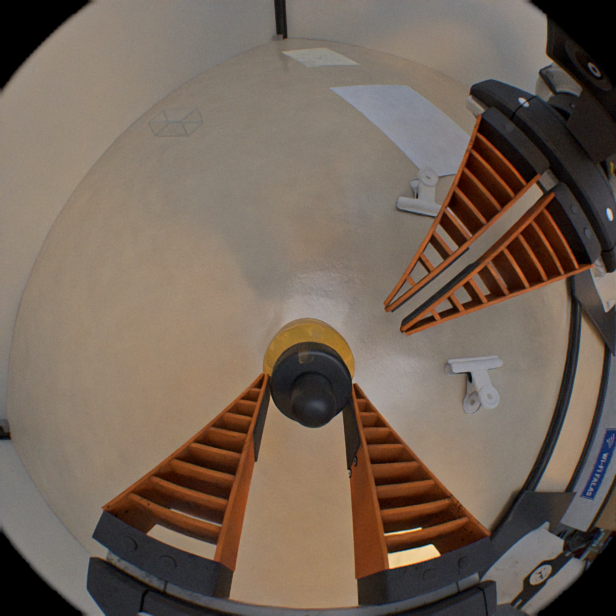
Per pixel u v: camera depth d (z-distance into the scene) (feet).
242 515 0.199
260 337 0.772
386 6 0.757
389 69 1.279
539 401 0.695
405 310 0.791
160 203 0.904
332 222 0.865
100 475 0.616
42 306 0.798
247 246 0.844
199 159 0.962
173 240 0.856
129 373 0.737
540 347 0.751
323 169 0.928
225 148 0.974
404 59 1.415
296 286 0.809
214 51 1.175
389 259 0.832
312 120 1.020
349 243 0.845
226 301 0.799
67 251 0.872
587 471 0.862
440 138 1.016
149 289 0.810
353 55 1.358
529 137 0.176
